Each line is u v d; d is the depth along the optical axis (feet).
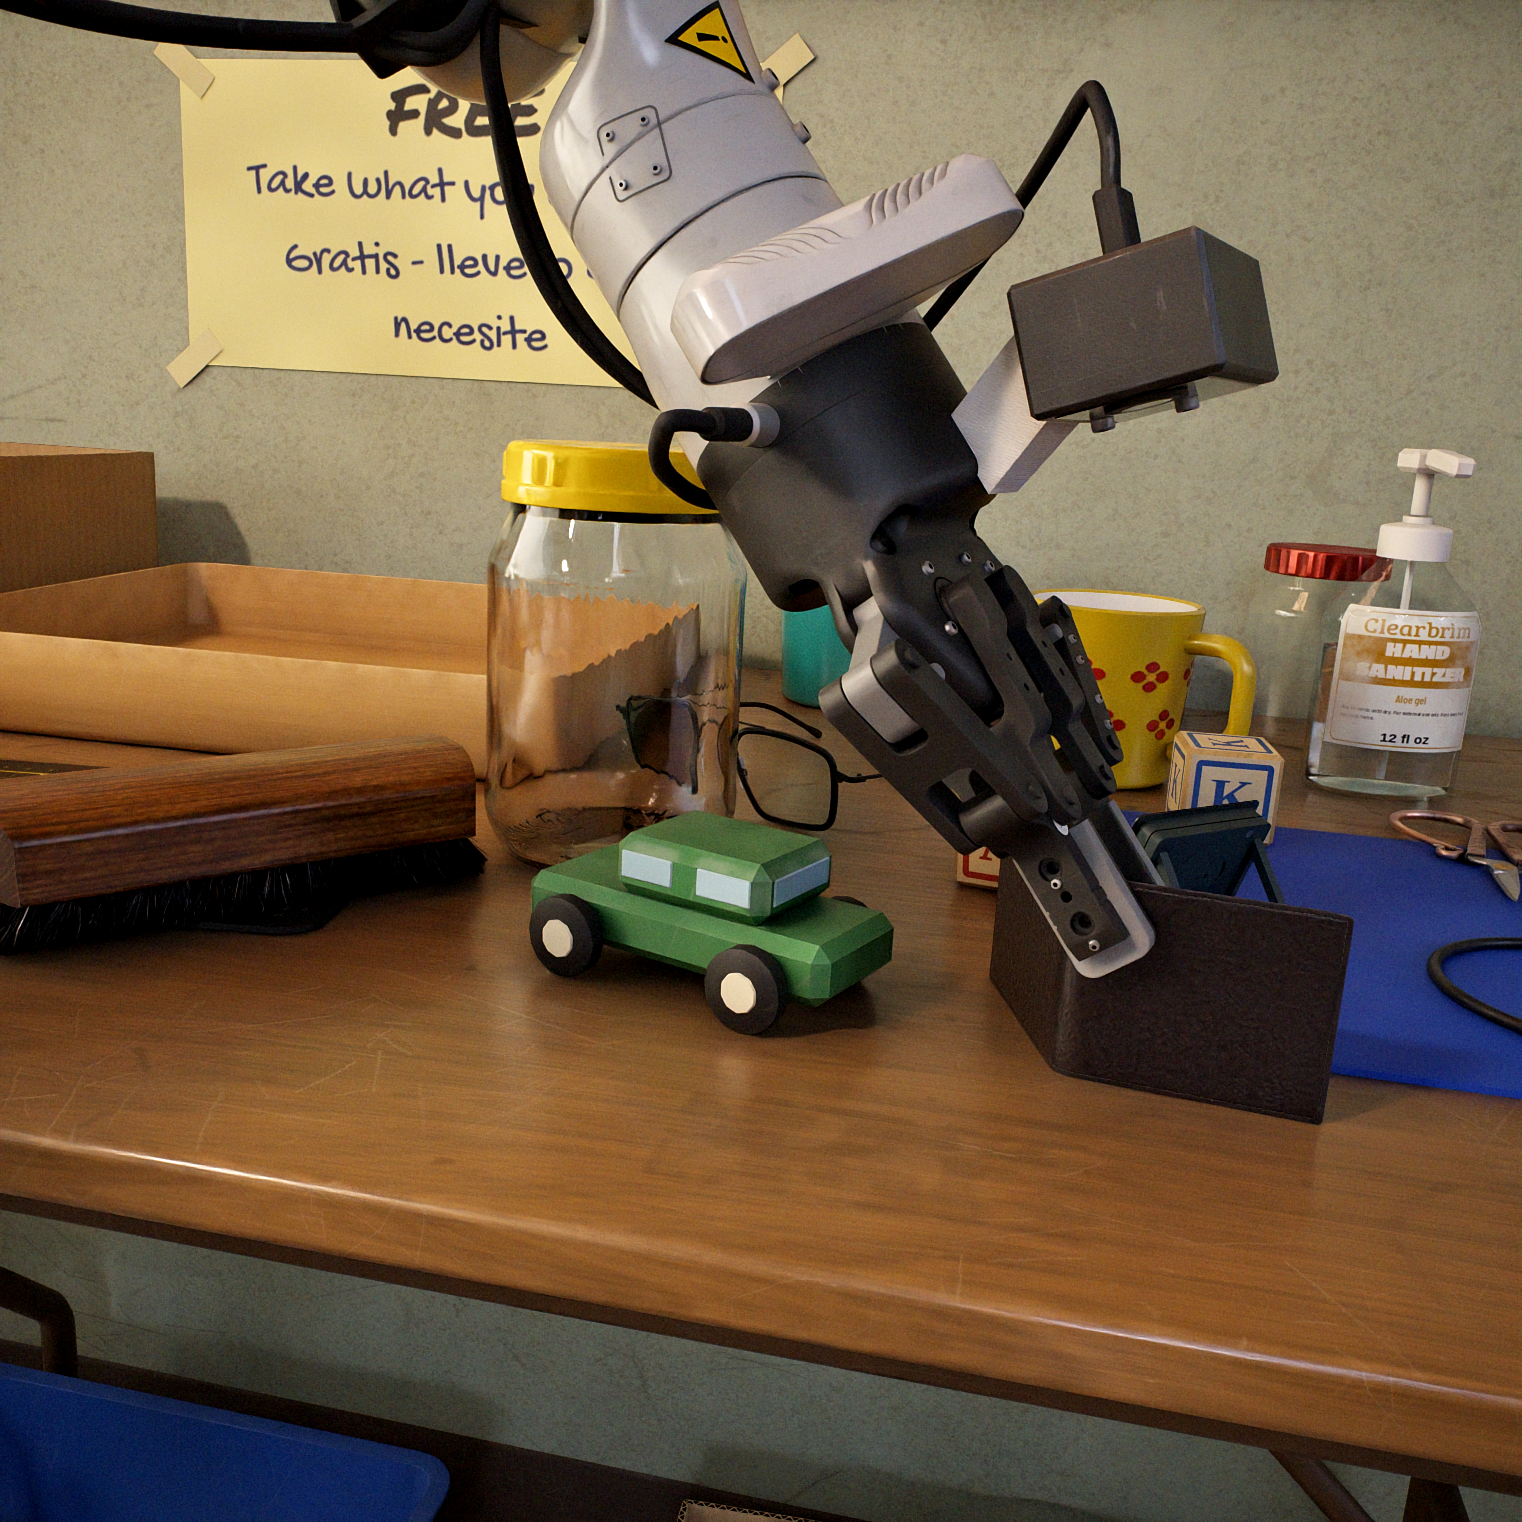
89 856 1.430
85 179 3.383
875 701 1.139
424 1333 3.901
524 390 3.266
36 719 2.299
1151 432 2.996
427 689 2.165
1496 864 1.972
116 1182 1.112
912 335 1.257
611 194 1.273
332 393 3.367
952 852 1.972
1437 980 1.549
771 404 1.227
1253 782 2.025
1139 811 2.203
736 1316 1.018
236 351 3.391
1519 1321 0.985
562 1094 1.229
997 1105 1.253
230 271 3.351
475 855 1.731
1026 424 1.205
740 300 1.083
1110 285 1.088
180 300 3.398
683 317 1.098
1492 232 2.782
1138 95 2.863
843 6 2.944
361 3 1.322
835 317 1.154
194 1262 4.018
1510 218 2.770
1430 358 2.853
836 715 1.153
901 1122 1.213
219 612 3.271
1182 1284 1.006
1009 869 1.471
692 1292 1.022
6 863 1.393
